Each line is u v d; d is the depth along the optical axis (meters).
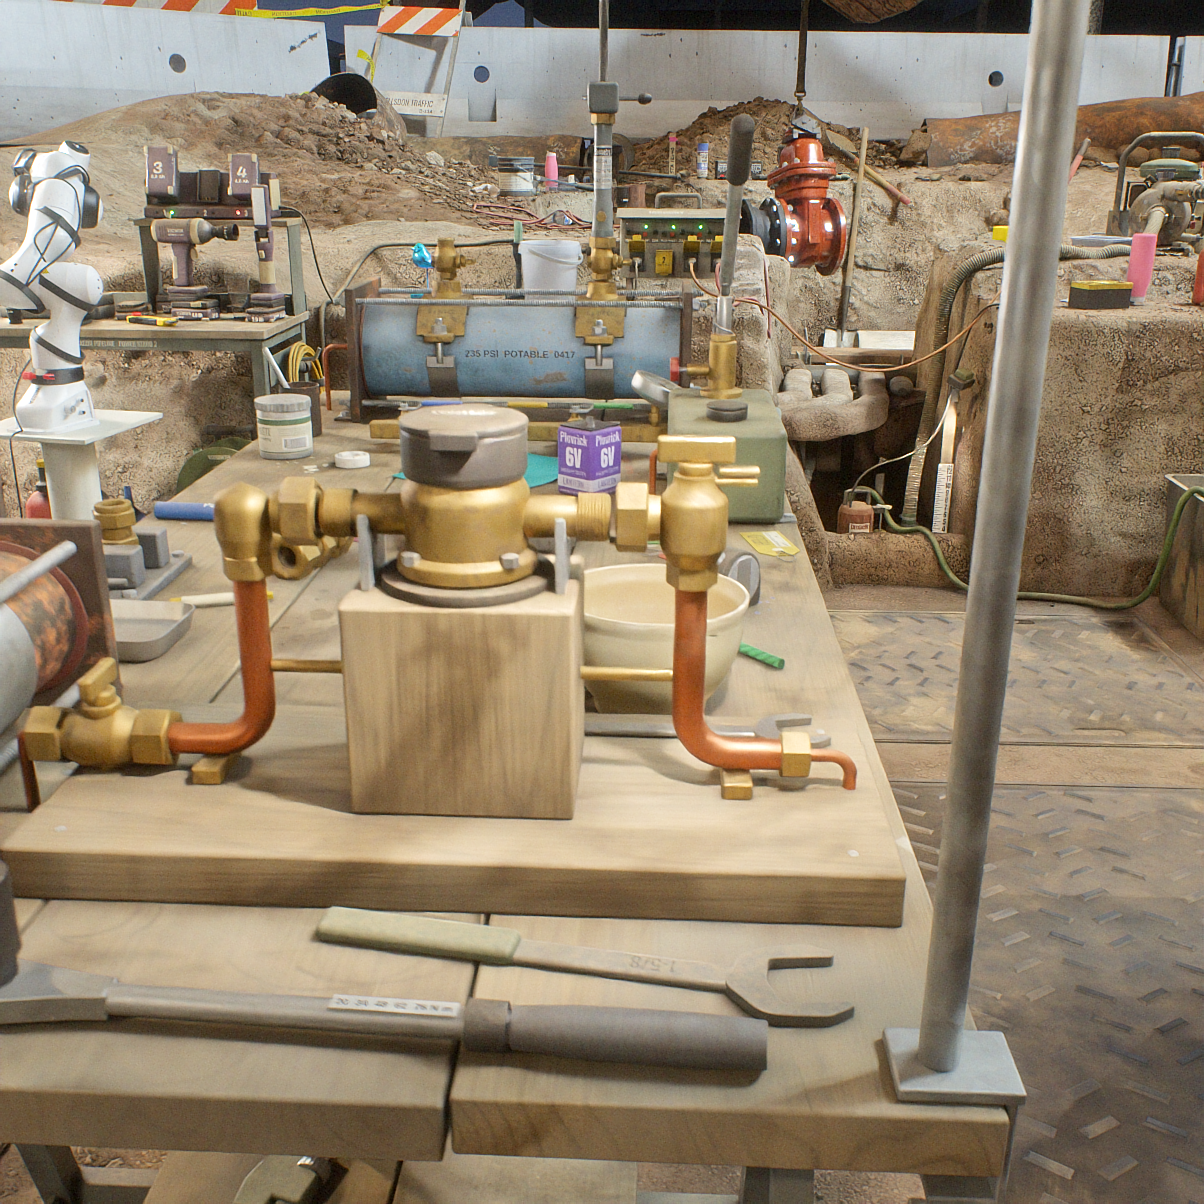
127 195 5.426
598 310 2.223
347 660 0.810
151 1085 0.657
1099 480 3.956
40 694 1.092
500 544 0.808
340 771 0.907
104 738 0.883
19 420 3.049
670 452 0.810
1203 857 2.509
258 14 8.824
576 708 0.844
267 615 0.866
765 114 8.257
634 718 0.994
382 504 0.826
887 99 9.385
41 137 6.589
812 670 1.186
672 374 1.792
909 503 4.414
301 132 6.921
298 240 3.719
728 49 9.207
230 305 3.787
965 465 4.171
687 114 9.234
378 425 2.016
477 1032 0.668
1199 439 3.921
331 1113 0.649
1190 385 3.844
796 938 0.782
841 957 0.763
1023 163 0.512
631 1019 0.666
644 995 0.728
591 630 1.017
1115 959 2.191
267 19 8.460
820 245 6.622
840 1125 0.642
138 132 6.421
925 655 3.512
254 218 3.529
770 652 1.228
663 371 2.226
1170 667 3.437
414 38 9.007
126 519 1.369
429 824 0.836
